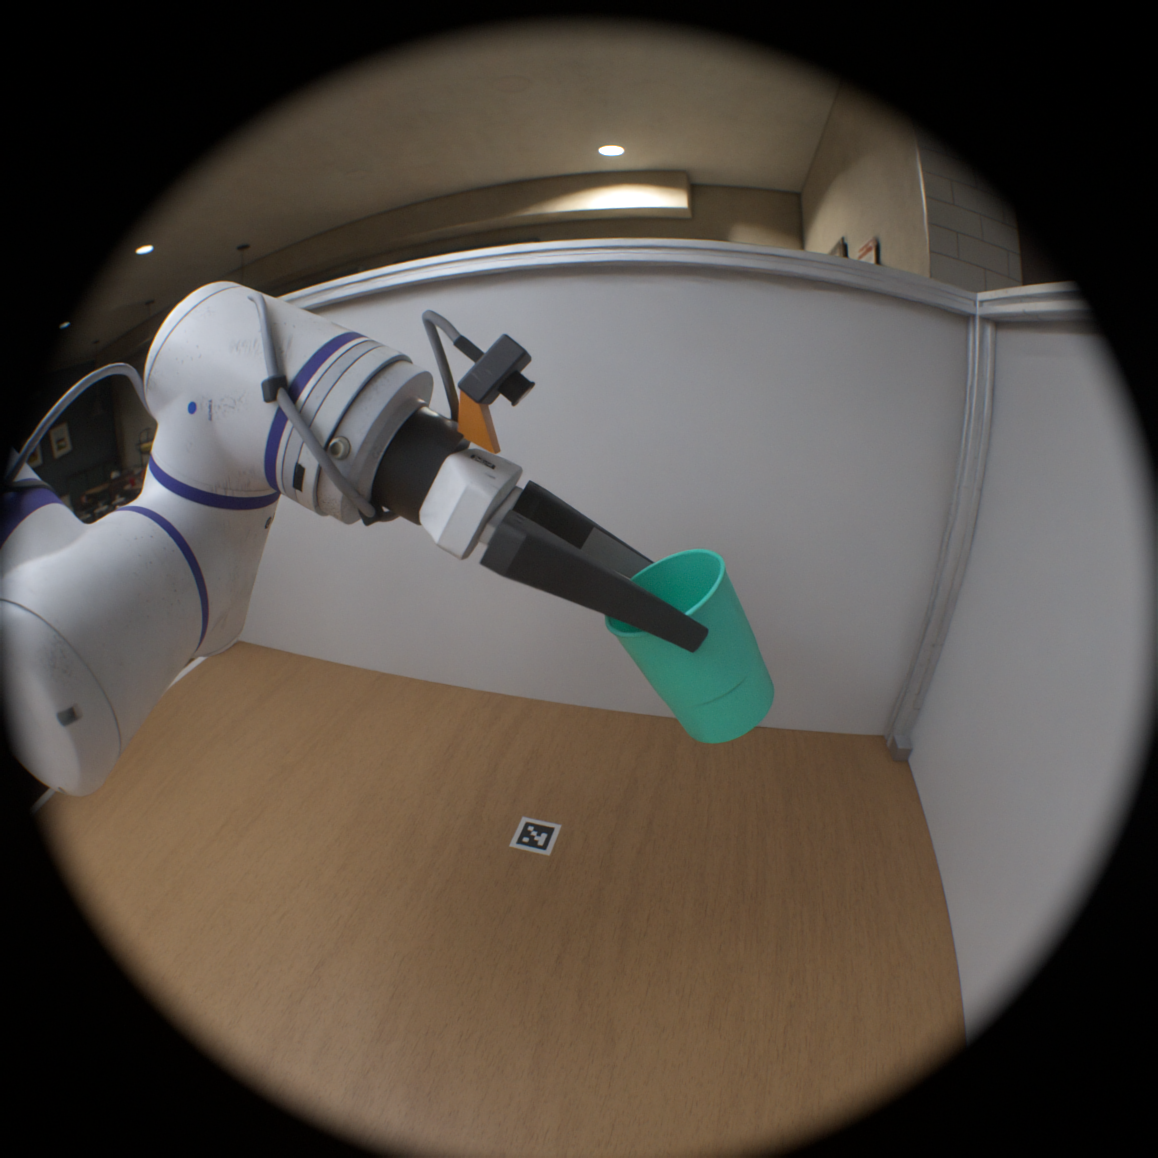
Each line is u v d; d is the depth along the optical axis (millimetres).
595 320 560
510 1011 372
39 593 118
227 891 443
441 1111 265
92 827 455
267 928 413
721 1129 246
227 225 2260
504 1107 276
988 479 476
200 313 196
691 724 311
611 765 689
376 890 489
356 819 582
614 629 289
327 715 766
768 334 521
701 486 621
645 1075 308
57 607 123
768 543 631
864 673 672
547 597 738
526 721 774
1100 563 266
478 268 530
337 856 525
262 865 491
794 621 666
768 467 590
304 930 423
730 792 634
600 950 438
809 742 711
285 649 931
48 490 153
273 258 3315
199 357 197
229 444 222
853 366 509
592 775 672
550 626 757
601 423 616
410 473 244
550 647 773
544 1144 243
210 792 581
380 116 1451
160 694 194
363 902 471
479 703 812
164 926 367
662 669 285
